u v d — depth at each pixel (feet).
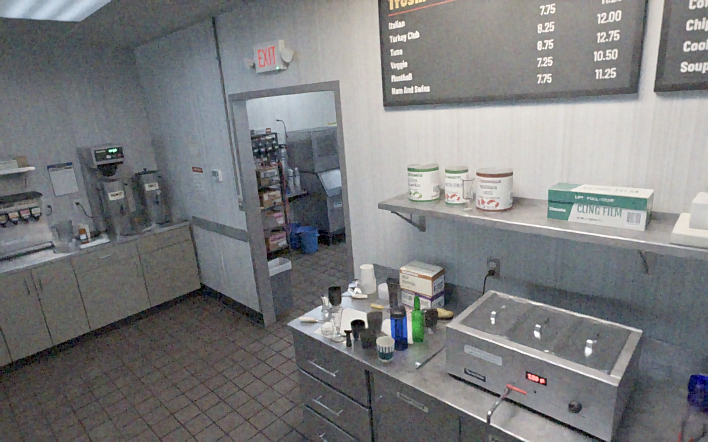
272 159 17.973
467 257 7.360
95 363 11.840
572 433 4.572
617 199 4.953
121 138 14.883
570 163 5.806
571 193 5.295
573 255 6.092
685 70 4.641
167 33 12.573
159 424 9.314
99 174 13.945
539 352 4.764
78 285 12.507
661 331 5.546
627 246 4.704
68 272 12.248
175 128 13.996
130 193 15.371
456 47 6.419
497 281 7.067
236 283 13.732
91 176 13.781
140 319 14.211
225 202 12.872
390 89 7.467
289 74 9.370
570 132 5.706
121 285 13.396
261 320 13.103
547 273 6.430
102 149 12.965
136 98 15.057
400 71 7.227
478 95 6.373
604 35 5.076
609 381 4.213
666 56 4.723
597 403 4.334
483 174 5.990
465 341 5.322
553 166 5.974
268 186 19.687
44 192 13.435
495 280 7.089
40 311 11.867
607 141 5.427
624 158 5.343
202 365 11.374
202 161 13.245
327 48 8.388
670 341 5.502
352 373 6.459
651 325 5.611
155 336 13.045
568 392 4.526
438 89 6.814
